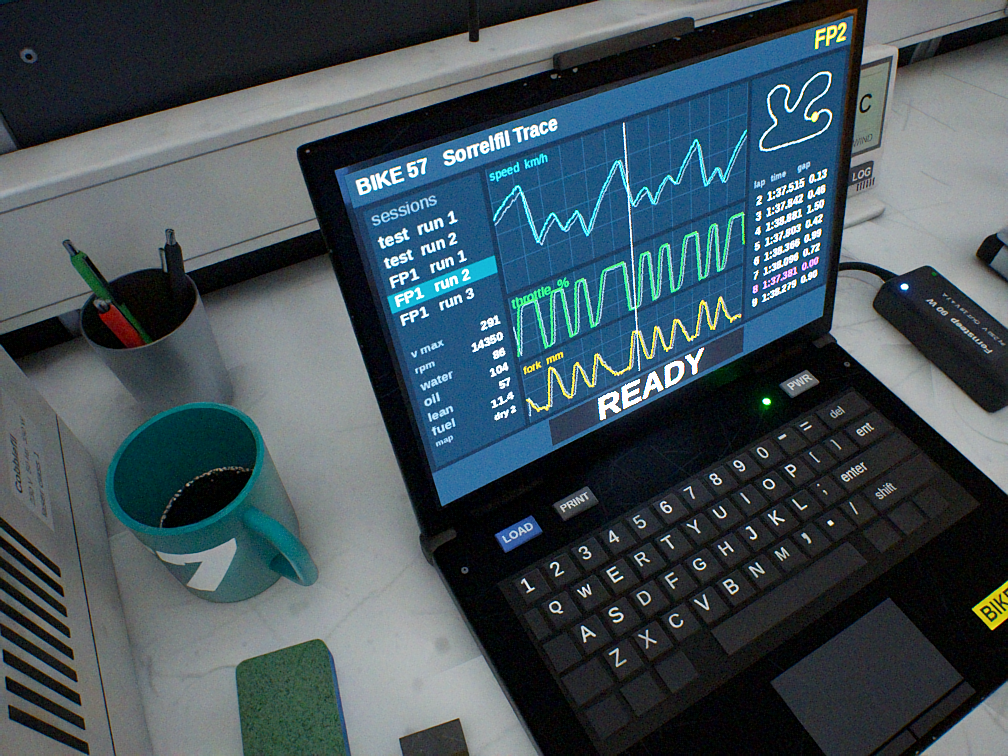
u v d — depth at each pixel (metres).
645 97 0.348
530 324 0.378
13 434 0.350
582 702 0.361
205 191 0.474
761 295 0.458
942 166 0.695
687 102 0.361
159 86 0.463
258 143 0.468
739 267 0.436
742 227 0.421
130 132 0.449
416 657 0.402
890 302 0.550
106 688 0.336
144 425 0.385
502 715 0.383
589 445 0.445
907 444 0.458
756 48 0.366
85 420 0.505
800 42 0.378
